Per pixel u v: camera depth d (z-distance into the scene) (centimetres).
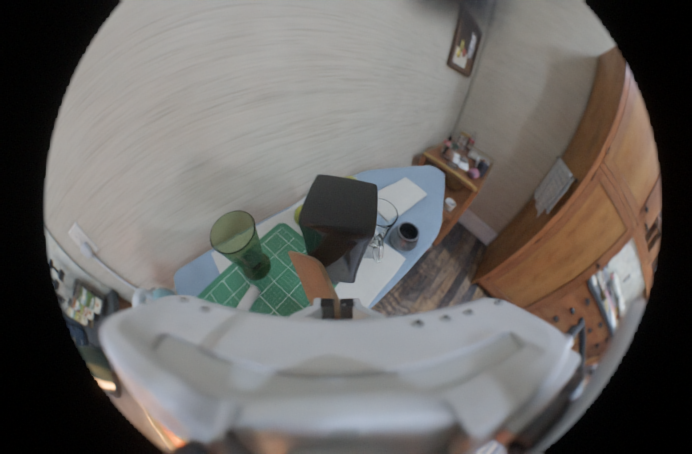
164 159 23.6
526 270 84.0
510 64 72.7
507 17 45.7
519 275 89.7
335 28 30.9
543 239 68.8
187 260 41.2
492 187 138.2
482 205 153.9
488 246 158.0
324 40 32.1
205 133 28.7
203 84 21.7
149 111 15.4
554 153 76.8
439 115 105.1
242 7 14.9
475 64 93.3
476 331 5.3
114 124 9.1
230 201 44.5
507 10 40.5
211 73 21.5
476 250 157.2
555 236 61.3
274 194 55.8
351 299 12.0
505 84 86.2
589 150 33.7
